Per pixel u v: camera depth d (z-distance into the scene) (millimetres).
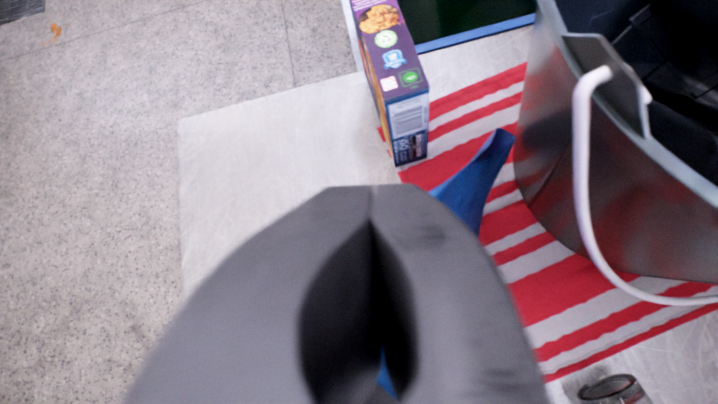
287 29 1519
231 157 434
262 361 55
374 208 95
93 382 1197
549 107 208
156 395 52
